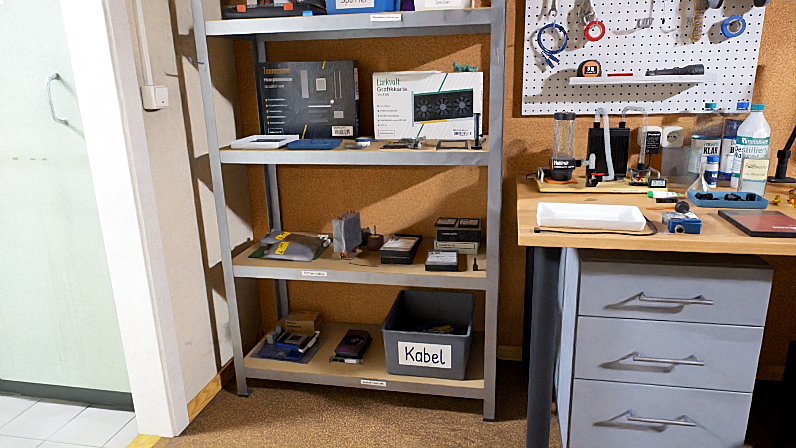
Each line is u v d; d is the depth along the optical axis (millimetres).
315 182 2093
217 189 1714
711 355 1296
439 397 1888
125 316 1617
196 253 1812
